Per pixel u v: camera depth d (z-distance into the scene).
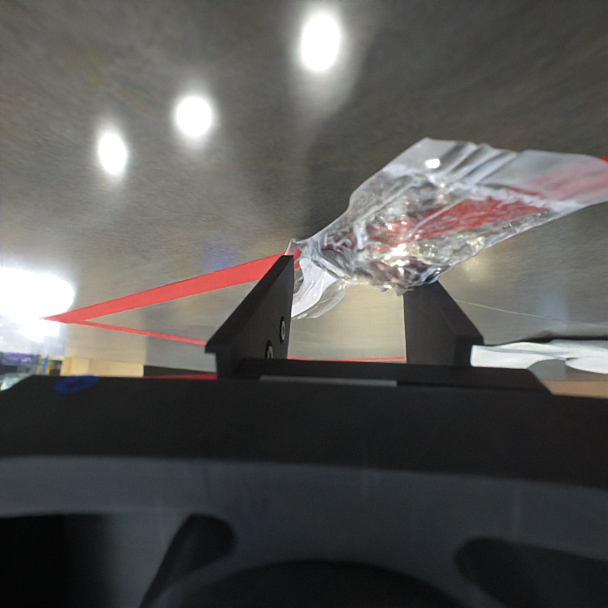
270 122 0.084
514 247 0.140
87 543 0.068
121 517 0.066
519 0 0.061
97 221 0.135
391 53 0.067
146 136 0.091
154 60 0.071
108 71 0.075
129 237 0.146
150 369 2.289
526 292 0.189
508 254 0.146
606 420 0.052
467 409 0.053
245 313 0.084
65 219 0.135
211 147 0.093
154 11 0.064
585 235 0.130
